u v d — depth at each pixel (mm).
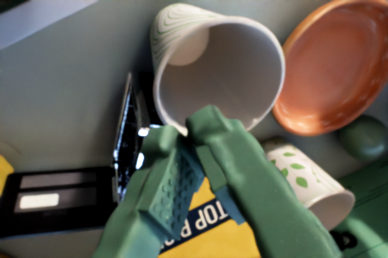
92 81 245
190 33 131
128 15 221
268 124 334
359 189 425
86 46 226
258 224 71
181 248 266
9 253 348
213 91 215
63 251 373
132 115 270
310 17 239
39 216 229
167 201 101
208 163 94
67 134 269
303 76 293
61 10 205
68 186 260
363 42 289
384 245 354
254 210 74
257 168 84
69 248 372
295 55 276
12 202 235
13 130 251
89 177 273
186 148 114
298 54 276
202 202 294
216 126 101
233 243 249
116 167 290
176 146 111
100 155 294
